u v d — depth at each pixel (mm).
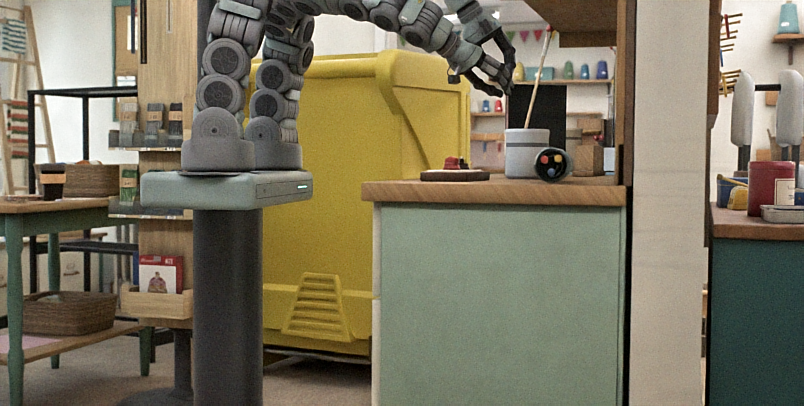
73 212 3533
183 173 2095
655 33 1401
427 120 3780
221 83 2092
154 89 3386
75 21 5968
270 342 4016
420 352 1528
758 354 1834
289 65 2515
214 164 2081
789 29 4651
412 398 1535
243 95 2146
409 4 2115
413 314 1528
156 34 3374
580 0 1690
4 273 5003
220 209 2108
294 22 2382
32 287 4650
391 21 2114
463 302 1503
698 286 1399
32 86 6082
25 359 3291
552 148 1536
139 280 3380
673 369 1415
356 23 5432
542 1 1703
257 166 2508
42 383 3878
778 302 1820
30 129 4612
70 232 5518
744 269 1835
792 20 4652
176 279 3331
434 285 1516
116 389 3787
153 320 3430
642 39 1406
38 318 3739
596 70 11138
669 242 1408
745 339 1840
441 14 2143
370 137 3723
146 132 3371
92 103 5959
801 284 1806
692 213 1397
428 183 1504
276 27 2399
